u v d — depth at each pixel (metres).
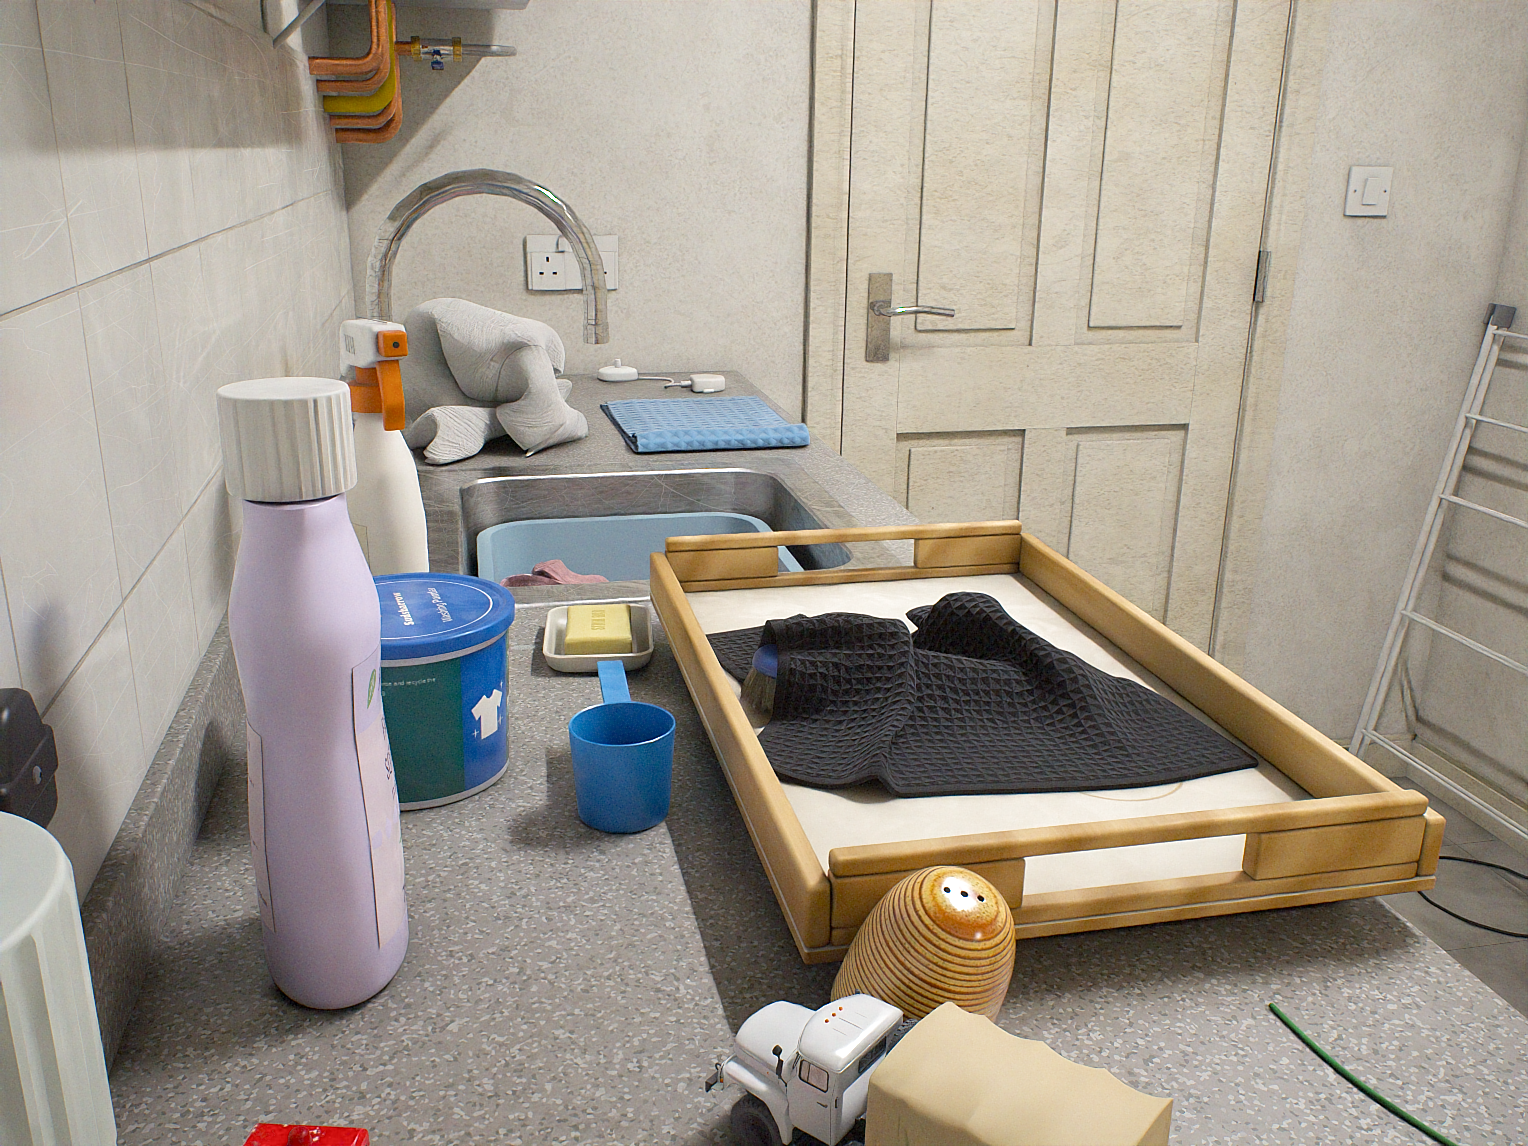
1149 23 2.223
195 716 0.733
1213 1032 0.574
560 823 0.743
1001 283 2.306
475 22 1.994
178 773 0.685
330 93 1.861
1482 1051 0.564
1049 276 2.315
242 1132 0.509
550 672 0.954
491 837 0.727
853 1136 0.511
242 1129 0.510
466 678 0.744
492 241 2.096
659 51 2.063
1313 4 2.249
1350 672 2.718
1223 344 2.428
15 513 0.496
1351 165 2.374
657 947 0.629
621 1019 0.577
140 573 0.674
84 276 0.604
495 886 0.679
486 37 2.004
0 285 0.494
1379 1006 0.593
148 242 0.731
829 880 0.577
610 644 0.959
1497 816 2.343
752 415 1.819
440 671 0.732
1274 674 2.678
